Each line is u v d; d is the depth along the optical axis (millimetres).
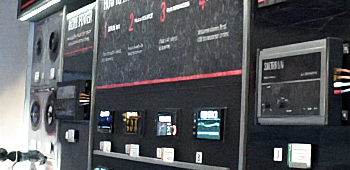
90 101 3106
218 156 1999
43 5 3632
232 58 1986
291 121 1603
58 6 3662
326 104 1479
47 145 3655
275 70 1682
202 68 2150
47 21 3949
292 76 1612
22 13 4073
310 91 1539
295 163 1615
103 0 3077
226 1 2052
